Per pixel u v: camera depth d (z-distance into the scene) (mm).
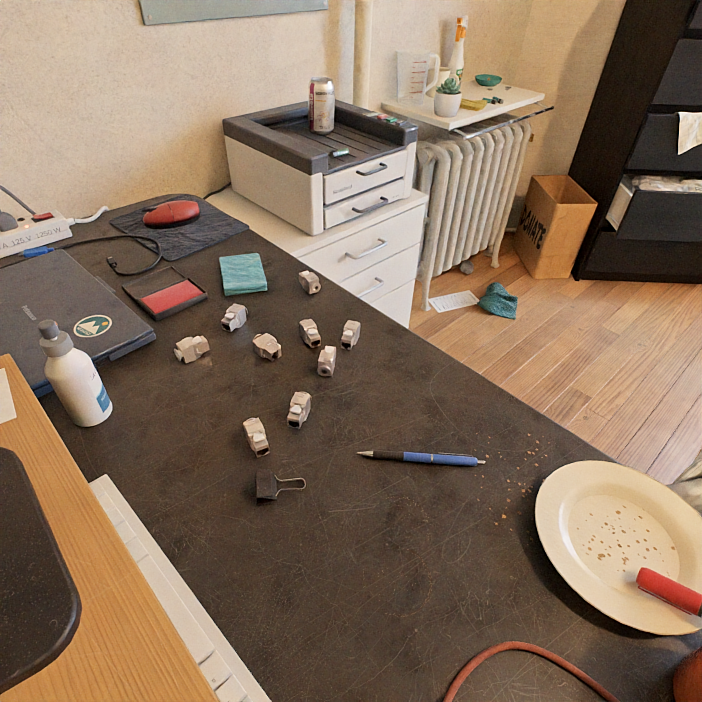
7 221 798
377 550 447
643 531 463
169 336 669
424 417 570
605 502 486
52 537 344
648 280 2153
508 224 2485
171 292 729
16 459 390
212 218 932
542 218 2060
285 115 1239
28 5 869
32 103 946
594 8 1877
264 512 473
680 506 472
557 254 2087
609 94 1921
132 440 534
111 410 560
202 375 613
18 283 718
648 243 1969
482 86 1776
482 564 440
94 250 836
